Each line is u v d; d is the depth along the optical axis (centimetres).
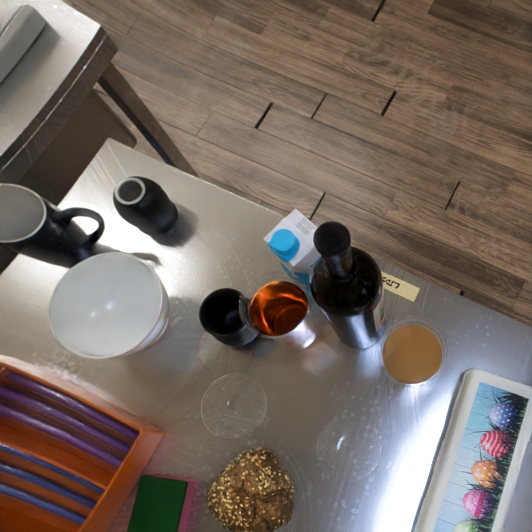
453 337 69.5
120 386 68.2
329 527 63.4
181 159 123.4
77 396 61.9
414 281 71.7
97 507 58.7
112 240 73.7
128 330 67.4
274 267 72.4
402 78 182.8
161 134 113.4
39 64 88.0
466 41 186.8
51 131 88.5
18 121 85.4
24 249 62.3
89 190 75.8
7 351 69.6
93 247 71.3
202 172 173.7
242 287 71.7
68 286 63.4
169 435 66.5
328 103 180.4
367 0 191.8
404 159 174.3
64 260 67.2
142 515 60.9
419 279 71.8
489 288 162.0
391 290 71.3
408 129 177.3
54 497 64.3
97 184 76.0
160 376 68.5
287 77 183.6
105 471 64.7
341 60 185.1
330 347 69.3
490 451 58.8
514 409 60.0
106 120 104.6
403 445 65.9
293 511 63.9
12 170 85.8
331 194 171.1
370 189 171.5
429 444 65.9
